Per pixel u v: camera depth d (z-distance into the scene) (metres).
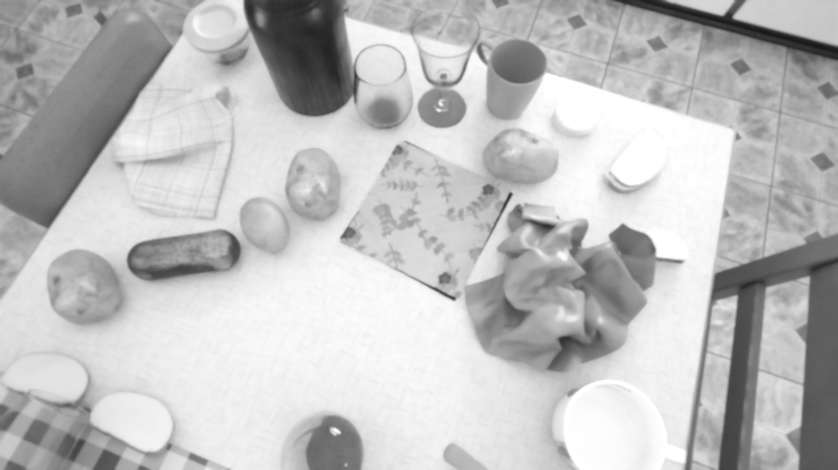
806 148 1.576
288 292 0.641
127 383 0.600
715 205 0.686
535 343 0.561
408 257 0.656
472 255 0.657
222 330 0.624
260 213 0.622
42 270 0.653
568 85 0.759
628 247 0.649
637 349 0.614
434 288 0.642
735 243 1.459
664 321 0.627
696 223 0.676
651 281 0.625
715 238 0.668
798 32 1.617
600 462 0.562
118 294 0.612
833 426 0.491
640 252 0.635
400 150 0.716
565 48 1.723
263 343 0.618
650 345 0.616
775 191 1.521
